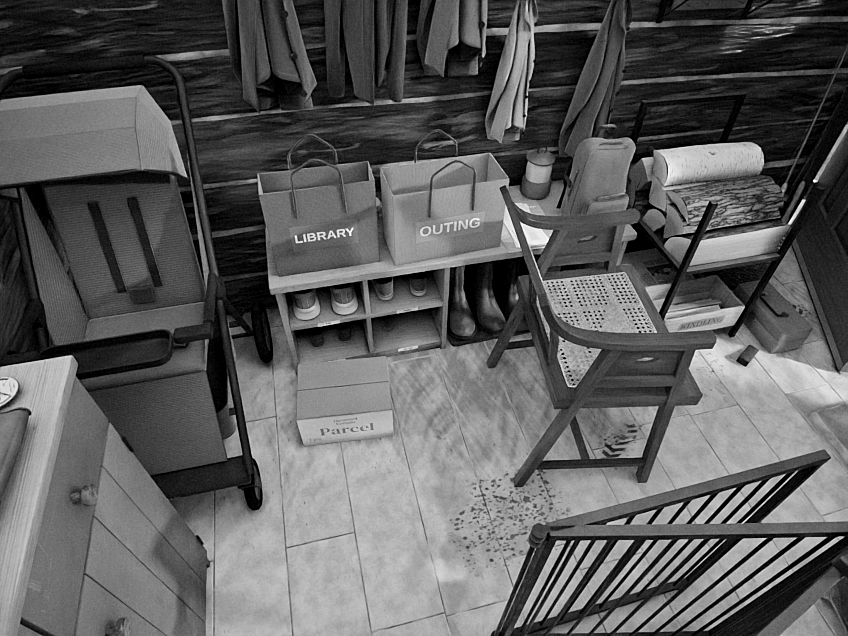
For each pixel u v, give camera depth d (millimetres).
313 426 1726
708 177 1850
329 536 1597
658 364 1332
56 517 760
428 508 1664
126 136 1200
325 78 1624
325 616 1447
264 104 1568
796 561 1013
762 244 1843
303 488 1699
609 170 1731
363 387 1773
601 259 1708
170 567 1167
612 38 1619
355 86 1536
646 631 1437
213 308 1369
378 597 1484
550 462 1653
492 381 2005
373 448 1803
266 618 1440
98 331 1519
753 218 1816
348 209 1575
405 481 1724
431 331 2103
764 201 1811
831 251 2244
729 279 2332
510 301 2223
